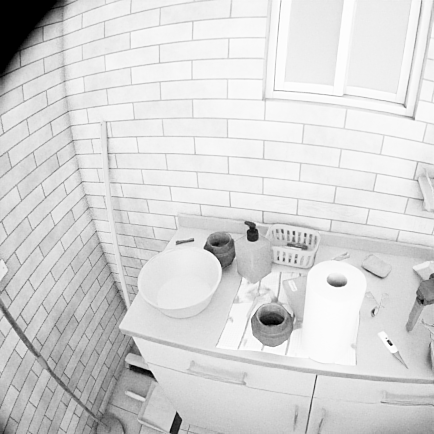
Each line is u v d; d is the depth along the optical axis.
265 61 0.817
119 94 0.858
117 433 1.224
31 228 0.824
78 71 0.783
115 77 0.816
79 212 1.110
